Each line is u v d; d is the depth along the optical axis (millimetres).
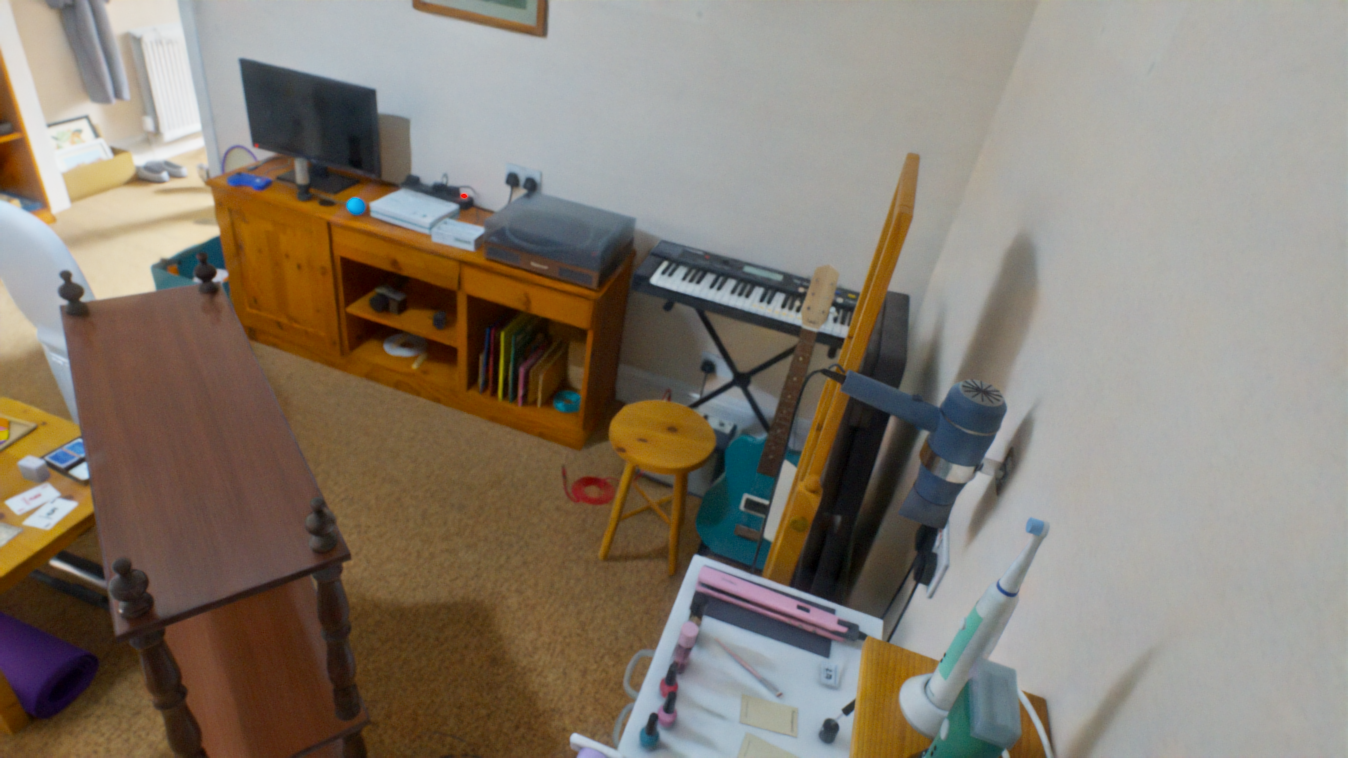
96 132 4108
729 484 2267
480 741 1909
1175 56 899
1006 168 1776
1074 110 1303
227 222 2871
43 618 2020
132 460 1160
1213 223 676
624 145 2644
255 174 2888
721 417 3061
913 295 2578
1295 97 604
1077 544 751
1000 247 1566
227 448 1209
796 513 1391
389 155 2977
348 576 2266
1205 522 547
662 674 1218
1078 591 717
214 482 1145
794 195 2539
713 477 2664
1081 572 723
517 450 2837
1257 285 575
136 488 1115
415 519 2488
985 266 1663
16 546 1674
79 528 1761
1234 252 624
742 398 3009
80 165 4019
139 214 3951
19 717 1766
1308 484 454
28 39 3702
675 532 2341
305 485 1165
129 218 3901
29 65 3740
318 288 2900
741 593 1330
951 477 1040
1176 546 575
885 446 2381
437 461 2729
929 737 660
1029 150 1576
